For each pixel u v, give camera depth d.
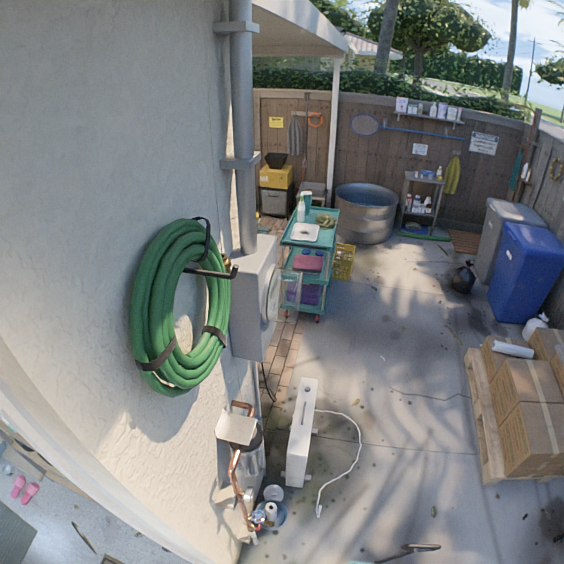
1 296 0.257
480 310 3.333
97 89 0.331
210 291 0.690
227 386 1.025
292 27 1.703
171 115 0.503
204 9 0.507
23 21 0.196
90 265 0.385
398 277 3.813
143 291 0.455
